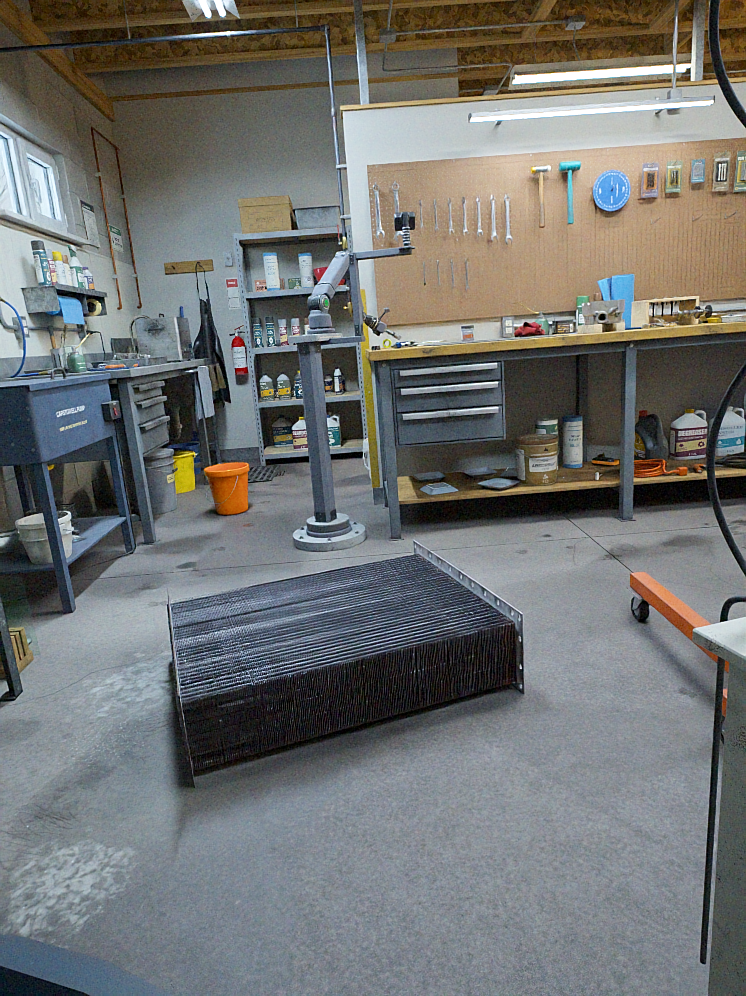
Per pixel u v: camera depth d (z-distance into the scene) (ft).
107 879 3.974
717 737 1.970
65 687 6.363
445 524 10.794
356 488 13.914
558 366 11.961
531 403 12.108
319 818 4.346
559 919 3.472
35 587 9.289
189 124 16.611
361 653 5.217
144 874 3.990
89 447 10.731
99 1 12.540
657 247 11.450
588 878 3.713
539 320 11.330
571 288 11.563
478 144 11.002
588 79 14.654
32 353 11.480
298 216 15.888
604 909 3.510
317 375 9.605
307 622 5.904
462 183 11.074
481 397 9.712
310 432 9.830
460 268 11.477
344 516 10.403
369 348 11.745
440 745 5.016
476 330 11.747
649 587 6.401
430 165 10.986
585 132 11.021
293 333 16.633
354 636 5.526
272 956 3.389
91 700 6.082
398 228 9.171
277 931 3.531
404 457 12.264
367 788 4.600
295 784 4.700
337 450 17.292
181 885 3.886
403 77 16.535
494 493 10.259
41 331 11.882
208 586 8.795
